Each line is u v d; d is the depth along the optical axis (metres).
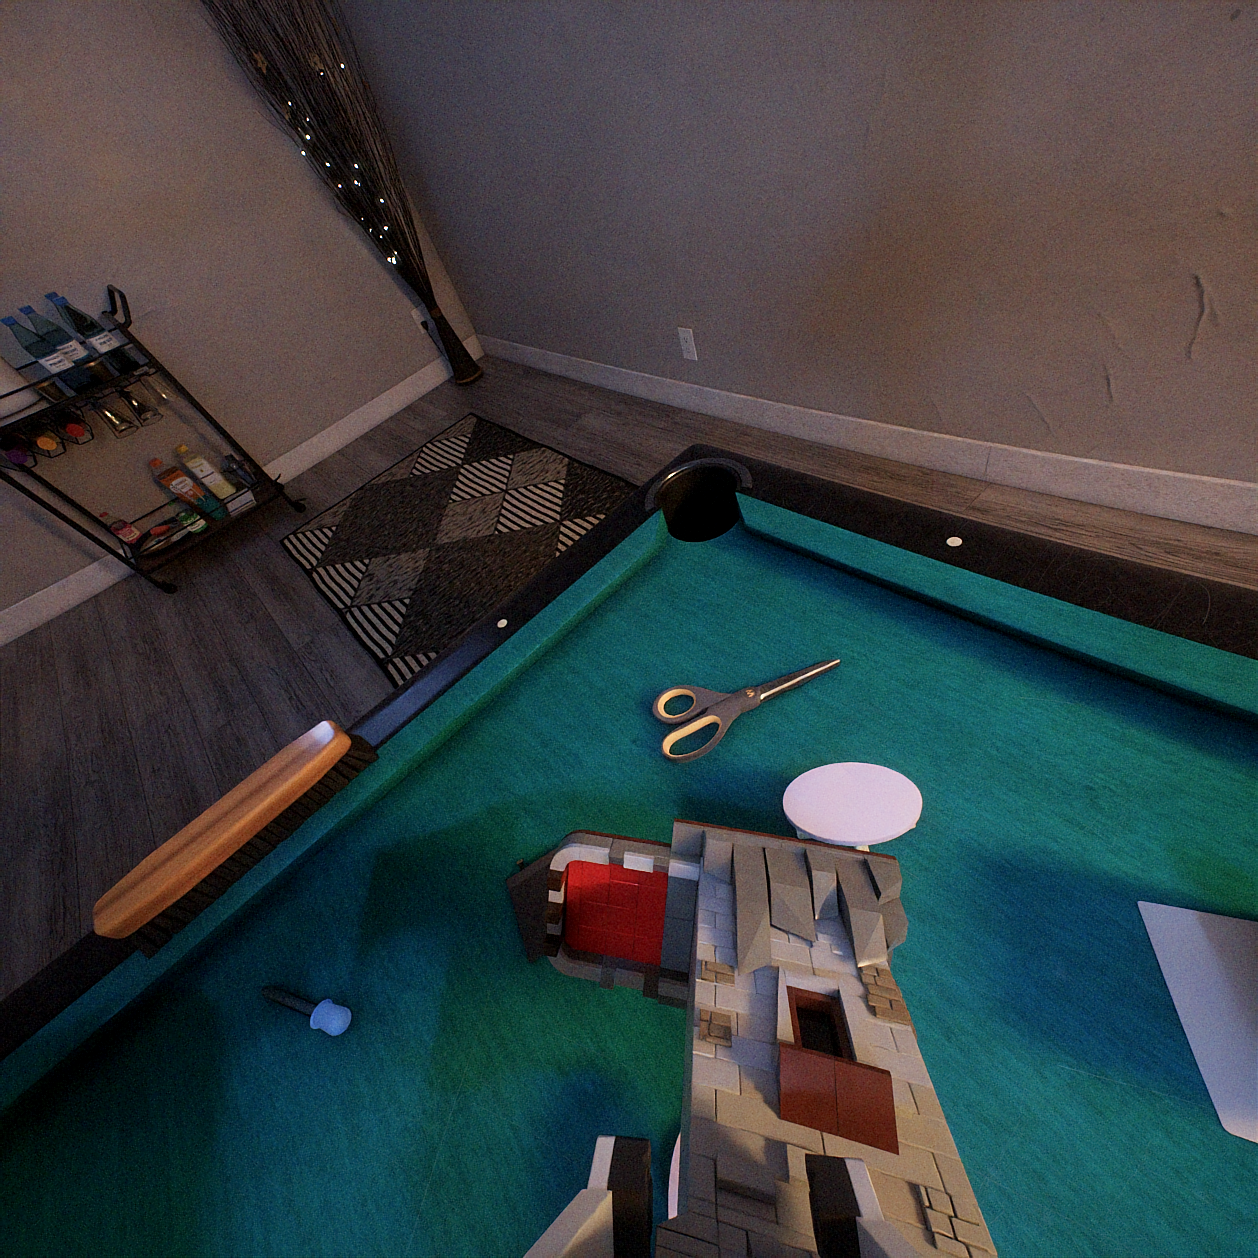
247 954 0.590
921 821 0.484
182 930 0.582
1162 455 1.406
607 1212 0.155
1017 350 1.457
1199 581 0.514
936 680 0.558
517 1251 0.402
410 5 2.230
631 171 1.931
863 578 0.661
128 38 2.391
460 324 3.444
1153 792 0.458
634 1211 0.156
